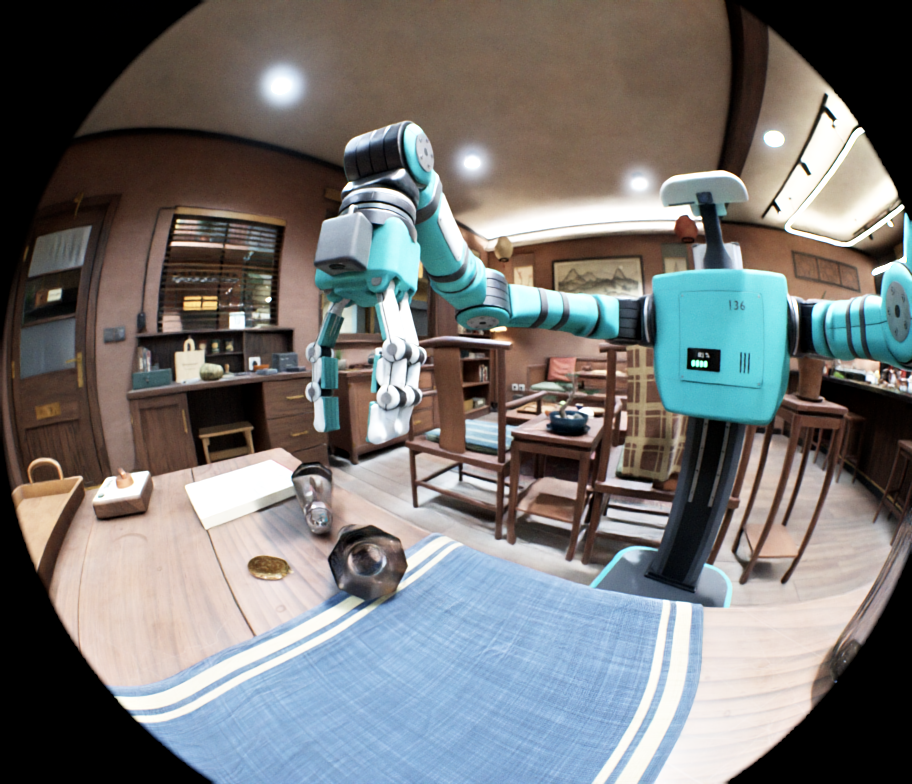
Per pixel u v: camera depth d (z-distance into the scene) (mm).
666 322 460
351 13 440
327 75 907
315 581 167
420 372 2759
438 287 387
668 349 462
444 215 273
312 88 985
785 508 965
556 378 3763
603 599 149
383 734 59
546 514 1147
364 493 1748
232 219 1439
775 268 2022
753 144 892
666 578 591
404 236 182
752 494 815
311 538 220
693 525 552
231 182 1302
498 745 57
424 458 2425
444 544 224
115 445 825
